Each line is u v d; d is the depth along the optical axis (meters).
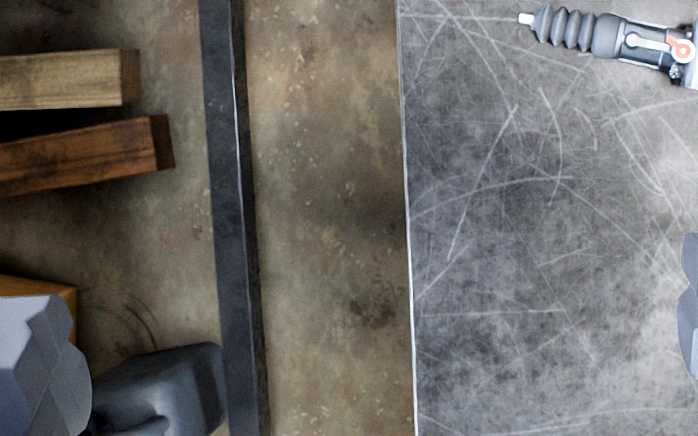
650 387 0.462
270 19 1.419
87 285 1.566
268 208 1.462
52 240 1.572
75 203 1.550
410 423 1.452
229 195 1.298
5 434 0.095
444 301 0.484
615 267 0.459
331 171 1.428
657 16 0.437
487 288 0.477
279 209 1.458
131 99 1.458
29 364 0.095
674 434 0.462
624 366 0.464
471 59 0.463
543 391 0.477
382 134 1.400
